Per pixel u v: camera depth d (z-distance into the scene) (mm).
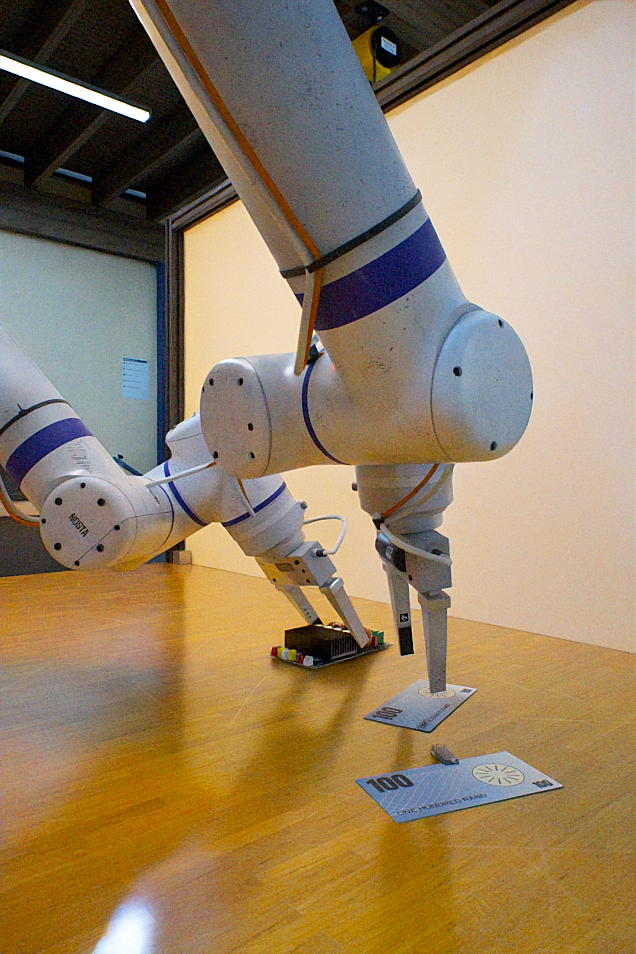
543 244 1007
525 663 855
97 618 1134
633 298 902
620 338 915
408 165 1219
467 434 408
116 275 4715
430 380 404
